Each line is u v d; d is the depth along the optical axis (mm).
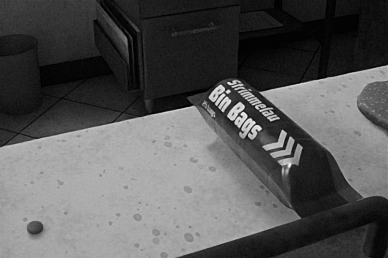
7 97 2218
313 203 387
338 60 2734
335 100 560
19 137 2129
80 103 2356
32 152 479
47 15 2336
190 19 2052
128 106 2337
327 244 324
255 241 266
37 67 2236
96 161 469
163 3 1976
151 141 495
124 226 401
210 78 2221
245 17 2603
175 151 482
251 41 2815
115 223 403
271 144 408
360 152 482
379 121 511
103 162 468
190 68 2160
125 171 457
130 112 2294
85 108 2320
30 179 446
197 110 541
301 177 388
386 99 538
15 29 2309
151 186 441
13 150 481
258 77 2568
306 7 2862
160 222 405
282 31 2501
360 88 583
